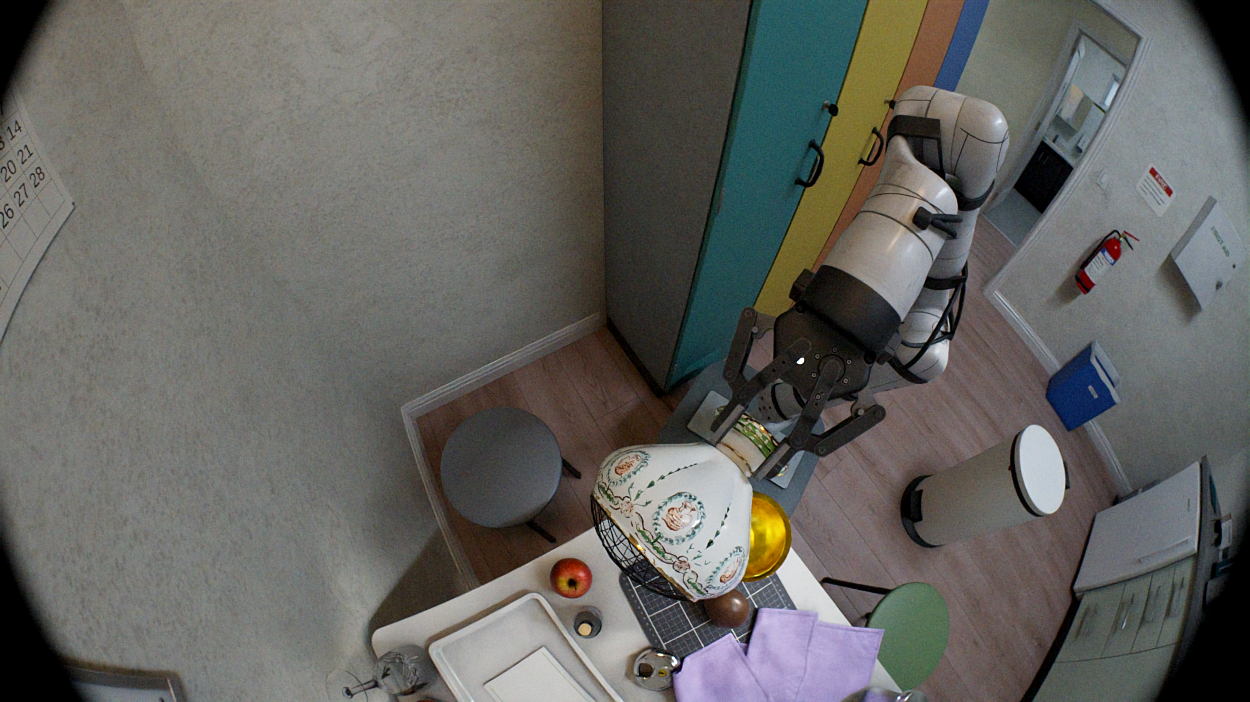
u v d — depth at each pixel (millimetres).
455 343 1218
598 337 1613
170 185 312
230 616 189
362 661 350
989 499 755
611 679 391
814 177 705
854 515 1160
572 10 634
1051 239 1274
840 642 400
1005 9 1270
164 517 173
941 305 388
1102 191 849
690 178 698
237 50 318
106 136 140
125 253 205
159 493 180
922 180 200
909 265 204
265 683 166
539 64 701
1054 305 1366
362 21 438
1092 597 513
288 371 610
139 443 177
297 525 420
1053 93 1344
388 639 391
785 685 360
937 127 197
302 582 352
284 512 405
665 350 1181
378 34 474
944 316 298
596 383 1487
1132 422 848
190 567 175
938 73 729
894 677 501
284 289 704
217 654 135
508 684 371
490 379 1463
